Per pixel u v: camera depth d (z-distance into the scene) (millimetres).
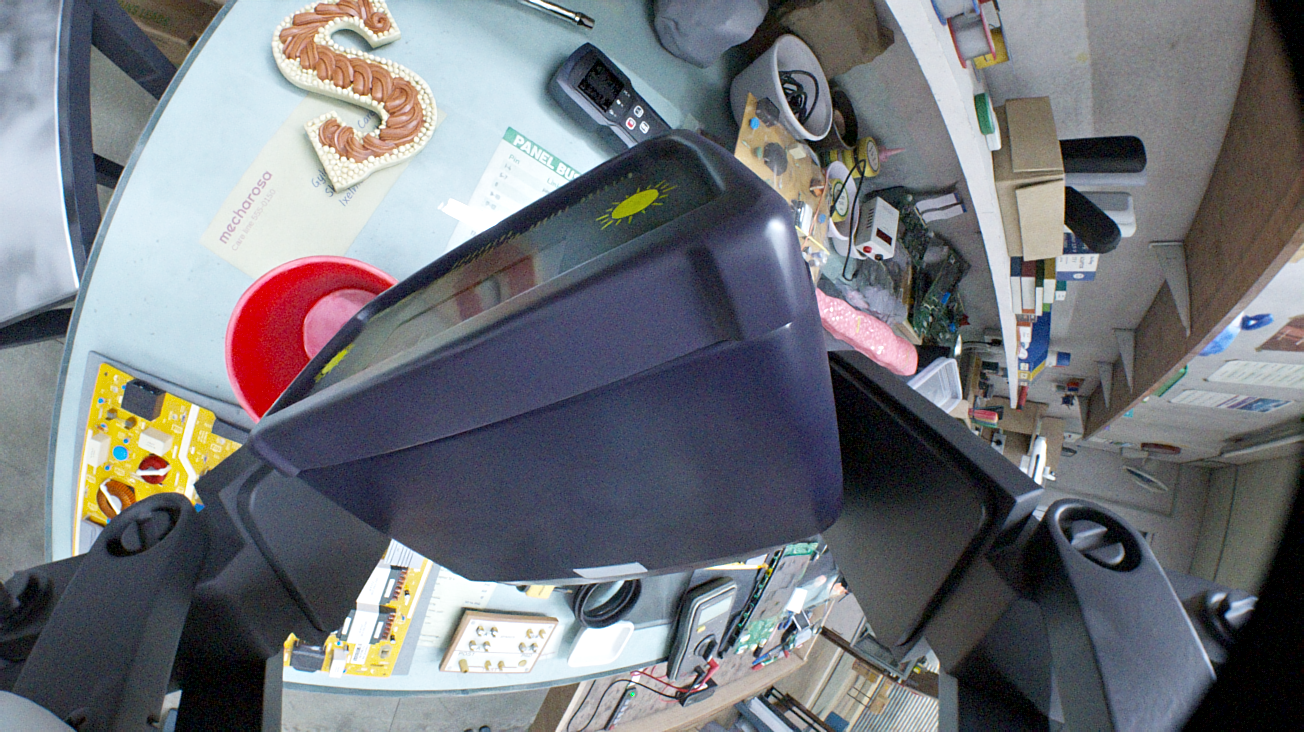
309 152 242
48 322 265
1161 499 1079
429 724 976
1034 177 252
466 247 50
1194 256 227
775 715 1401
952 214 584
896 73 415
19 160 130
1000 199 304
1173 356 288
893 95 450
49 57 132
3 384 437
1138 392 440
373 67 241
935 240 717
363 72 234
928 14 169
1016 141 267
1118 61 191
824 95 417
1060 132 321
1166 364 313
